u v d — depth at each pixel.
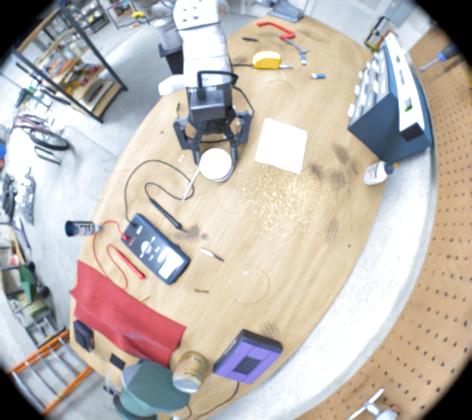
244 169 0.423
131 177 0.423
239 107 0.429
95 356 0.401
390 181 0.407
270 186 0.421
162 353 0.401
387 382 0.084
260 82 0.432
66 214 1.322
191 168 0.423
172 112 0.429
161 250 0.384
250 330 0.410
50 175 1.338
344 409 0.104
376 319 0.240
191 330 0.410
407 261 0.239
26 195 1.146
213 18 0.160
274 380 0.374
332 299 0.412
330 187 0.421
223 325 0.410
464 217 0.083
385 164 0.328
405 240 0.271
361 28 0.721
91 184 1.331
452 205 0.124
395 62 0.200
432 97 0.155
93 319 0.393
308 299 0.412
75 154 1.343
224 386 0.401
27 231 1.315
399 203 0.337
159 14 0.344
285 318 0.411
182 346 0.408
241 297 0.413
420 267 0.192
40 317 0.943
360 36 0.866
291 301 0.412
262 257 0.416
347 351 0.251
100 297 0.396
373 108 0.286
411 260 0.228
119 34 1.425
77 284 0.406
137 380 0.250
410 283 0.202
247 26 0.444
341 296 0.401
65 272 1.301
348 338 0.278
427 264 0.160
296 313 0.411
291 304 0.412
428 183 0.231
